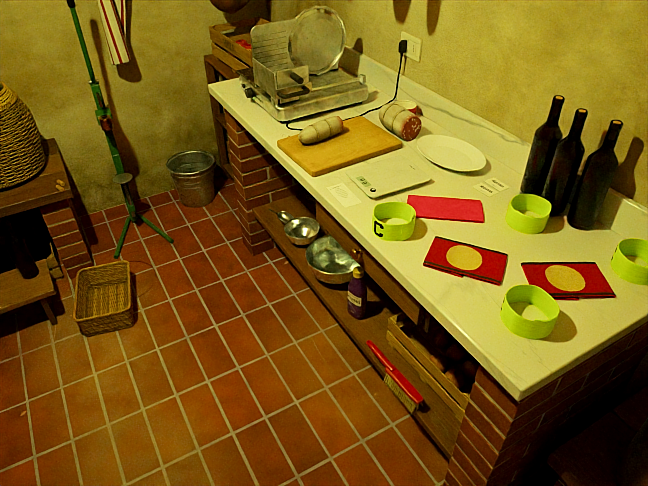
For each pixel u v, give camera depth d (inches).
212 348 87.50
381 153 66.92
